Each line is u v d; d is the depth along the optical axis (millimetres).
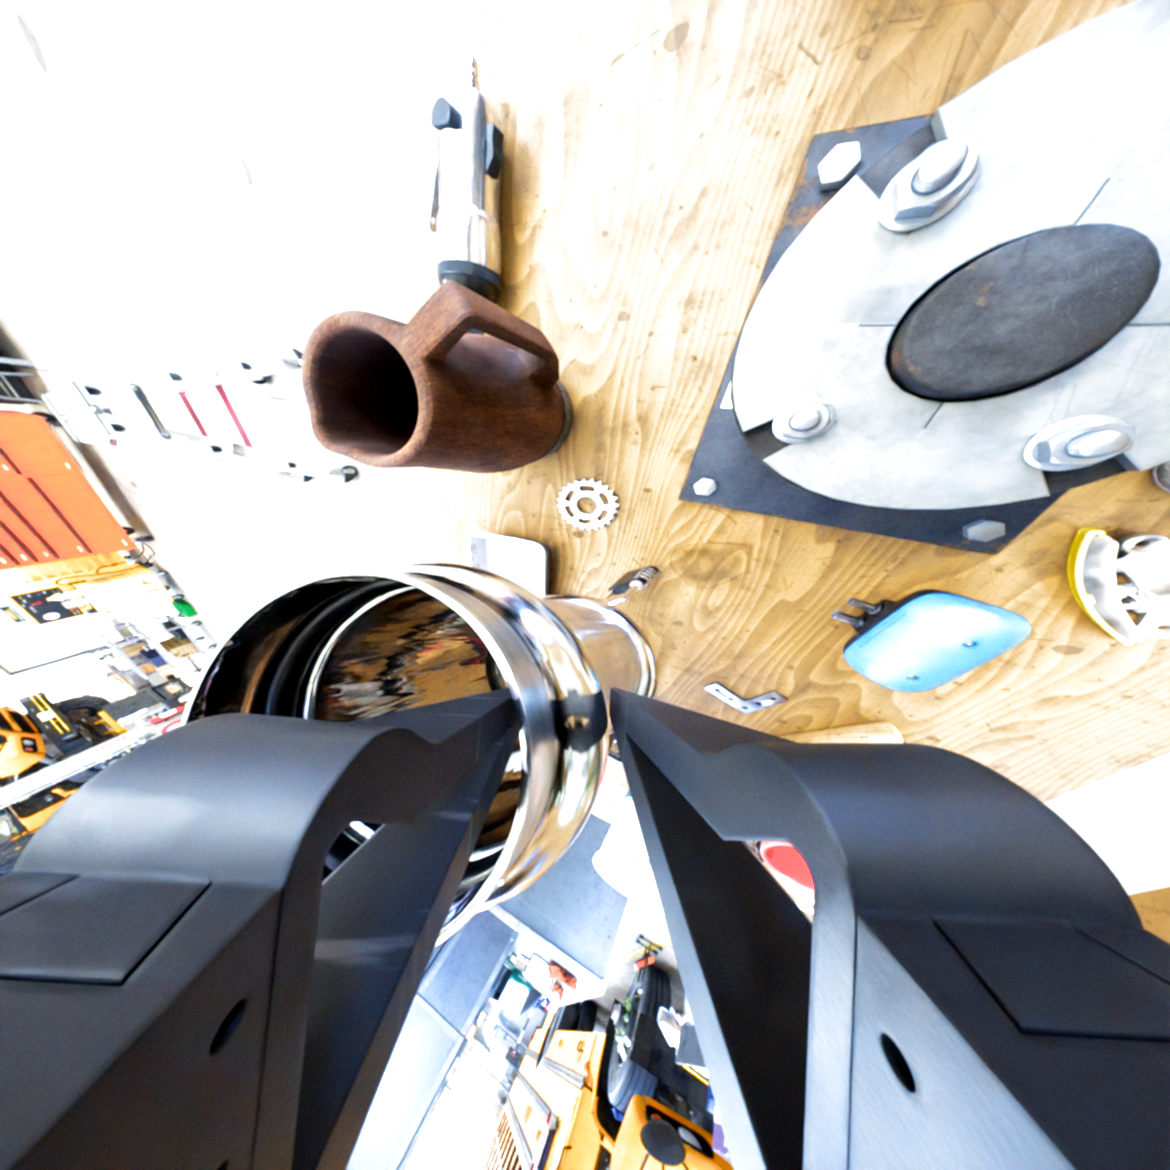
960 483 157
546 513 395
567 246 263
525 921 1839
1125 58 99
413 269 324
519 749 190
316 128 1076
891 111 175
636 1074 2914
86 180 1648
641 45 200
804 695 362
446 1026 1488
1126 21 96
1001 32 154
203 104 1201
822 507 263
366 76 953
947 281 126
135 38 1193
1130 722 253
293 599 106
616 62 208
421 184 286
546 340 224
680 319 254
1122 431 124
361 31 909
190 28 1096
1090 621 236
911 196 119
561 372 311
